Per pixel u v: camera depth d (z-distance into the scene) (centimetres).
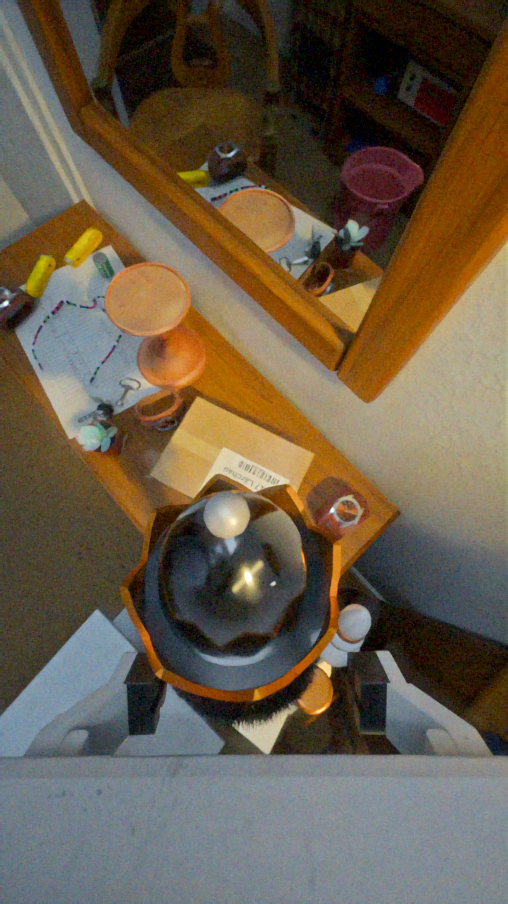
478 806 7.2
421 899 5.9
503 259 22.9
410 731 10.8
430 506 53.6
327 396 55.3
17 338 67.7
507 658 62.5
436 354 32.5
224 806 7.2
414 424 42.5
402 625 101.1
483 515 44.3
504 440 33.3
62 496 149.1
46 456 153.9
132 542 143.9
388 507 58.8
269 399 64.2
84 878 6.2
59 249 73.5
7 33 54.2
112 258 72.9
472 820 7.0
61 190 83.8
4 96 69.7
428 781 7.7
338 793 7.4
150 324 49.7
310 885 6.1
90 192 77.2
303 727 126.4
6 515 146.9
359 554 57.2
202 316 69.1
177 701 67.3
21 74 59.3
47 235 74.5
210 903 5.9
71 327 68.4
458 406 34.9
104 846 6.6
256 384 65.1
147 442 62.0
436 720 10.0
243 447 53.4
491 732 58.0
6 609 137.1
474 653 70.4
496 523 43.3
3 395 161.9
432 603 87.2
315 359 50.3
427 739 9.5
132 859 6.4
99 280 71.4
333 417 58.7
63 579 140.0
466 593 65.9
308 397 61.1
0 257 73.0
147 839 6.7
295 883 6.1
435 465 45.0
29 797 7.4
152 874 6.2
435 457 43.8
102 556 142.4
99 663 69.1
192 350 63.3
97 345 67.3
